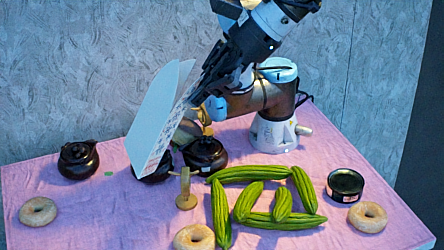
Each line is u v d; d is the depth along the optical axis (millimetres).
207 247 1030
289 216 1076
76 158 1203
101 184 1217
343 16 1481
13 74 1235
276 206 1040
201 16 1330
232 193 1188
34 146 1366
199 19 1333
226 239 1035
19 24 1172
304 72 1544
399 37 1598
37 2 1160
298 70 1533
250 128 1330
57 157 1299
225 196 1135
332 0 1437
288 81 1204
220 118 1183
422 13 1577
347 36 1525
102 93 1353
